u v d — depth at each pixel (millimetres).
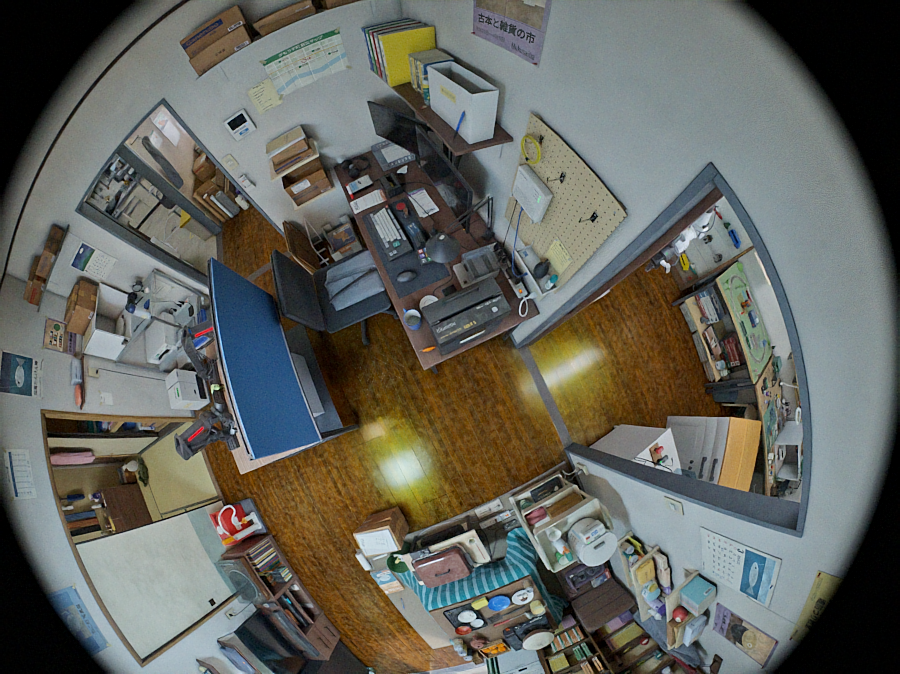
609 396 1999
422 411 2044
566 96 477
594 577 1563
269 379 1119
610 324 2095
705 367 1955
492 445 1983
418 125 1078
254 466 1314
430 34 659
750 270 1331
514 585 1386
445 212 1516
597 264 797
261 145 1162
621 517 1278
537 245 1075
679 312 2085
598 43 262
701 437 1428
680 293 2117
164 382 1809
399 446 2007
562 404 2009
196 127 746
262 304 1316
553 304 1233
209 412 1136
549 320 1331
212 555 1394
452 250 987
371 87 1147
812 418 157
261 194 1518
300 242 1984
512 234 1279
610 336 2079
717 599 362
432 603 1427
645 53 196
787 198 126
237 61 549
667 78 205
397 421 2038
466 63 698
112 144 368
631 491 1090
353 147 1567
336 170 1622
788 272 184
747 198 215
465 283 1389
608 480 1339
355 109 1266
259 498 1953
